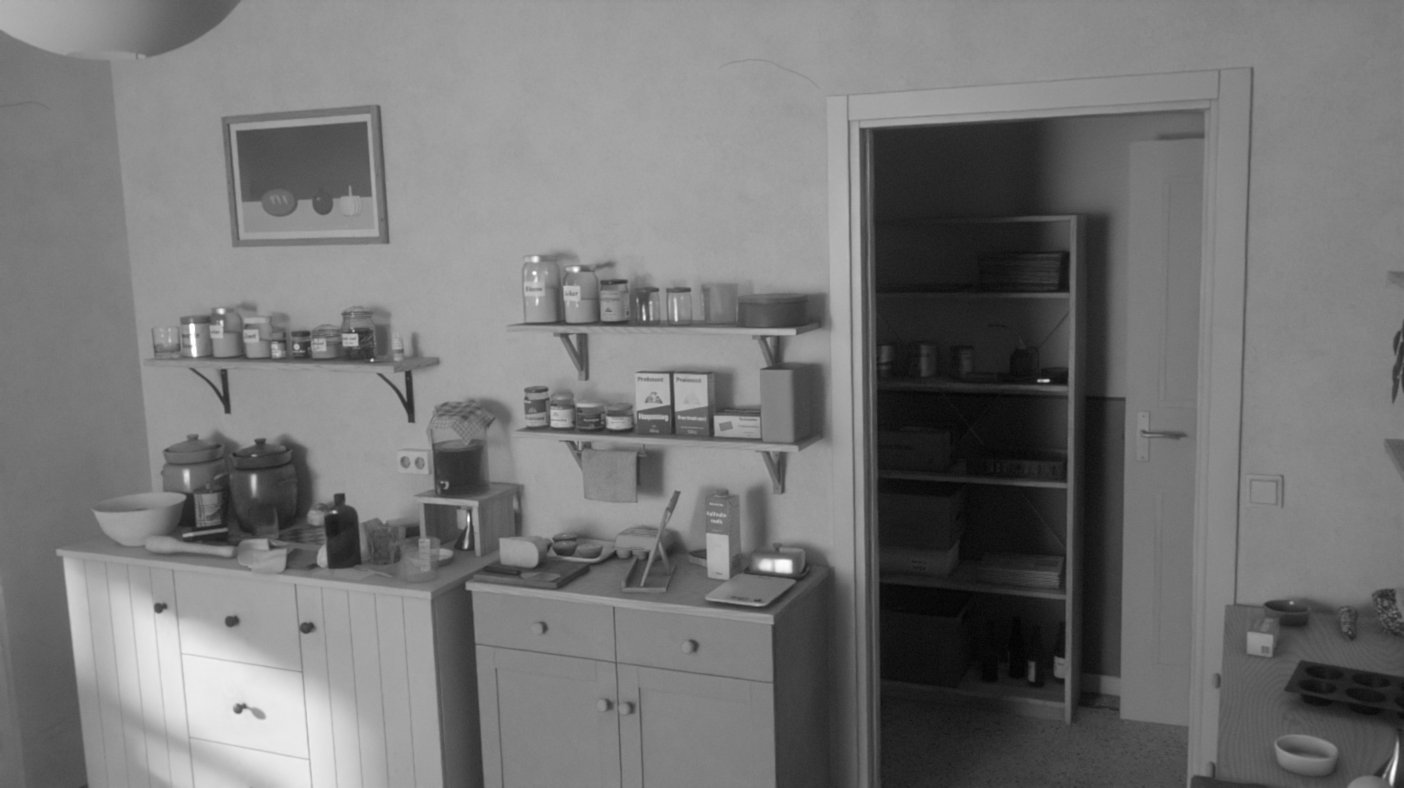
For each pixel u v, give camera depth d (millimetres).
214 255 4078
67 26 1375
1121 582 4553
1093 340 4468
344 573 3413
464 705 3397
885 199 4697
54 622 4004
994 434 4661
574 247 3534
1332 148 2736
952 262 4630
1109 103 2895
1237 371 2869
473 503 3506
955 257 4623
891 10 3078
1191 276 4092
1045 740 4242
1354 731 2218
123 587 3698
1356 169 2723
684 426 3318
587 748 3250
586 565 3359
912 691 4608
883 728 4380
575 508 3661
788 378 3138
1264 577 2923
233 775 3628
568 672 3230
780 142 3243
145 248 4196
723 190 3327
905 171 4651
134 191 4178
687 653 3045
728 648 3030
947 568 4526
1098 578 4585
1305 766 2048
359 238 3805
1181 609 4261
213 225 4061
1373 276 2740
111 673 3774
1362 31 2680
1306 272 2792
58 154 3967
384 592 3284
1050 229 4471
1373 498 2805
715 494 3270
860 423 3268
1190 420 4160
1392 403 2573
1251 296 2845
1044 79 2957
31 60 3870
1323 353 2803
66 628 4046
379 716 3370
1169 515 4230
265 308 4024
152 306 4223
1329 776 2050
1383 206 2713
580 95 3456
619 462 3400
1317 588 2880
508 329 3420
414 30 3642
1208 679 2996
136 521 3712
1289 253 2801
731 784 3091
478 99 3590
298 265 3944
